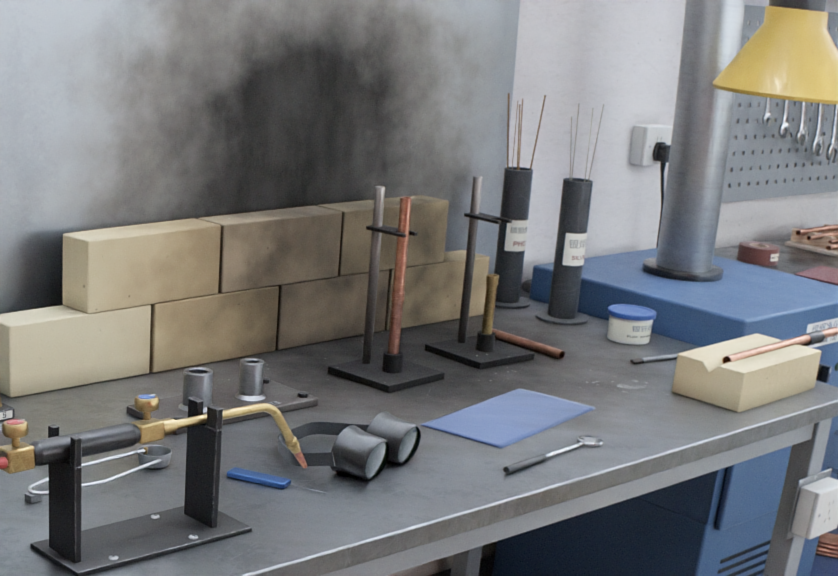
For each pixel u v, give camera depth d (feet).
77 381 6.574
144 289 6.581
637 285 7.911
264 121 7.126
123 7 6.438
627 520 8.206
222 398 6.305
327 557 4.835
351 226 7.144
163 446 5.644
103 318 6.519
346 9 7.141
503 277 8.071
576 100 8.407
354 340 7.373
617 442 5.895
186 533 4.928
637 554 8.197
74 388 6.560
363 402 6.383
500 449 5.803
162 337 6.735
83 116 6.547
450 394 6.507
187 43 6.701
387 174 7.718
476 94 7.868
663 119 8.942
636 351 7.254
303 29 7.041
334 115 7.359
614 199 8.945
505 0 7.727
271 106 7.114
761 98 9.193
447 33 7.579
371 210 7.177
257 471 5.551
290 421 6.125
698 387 6.446
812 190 9.954
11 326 6.275
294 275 7.051
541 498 5.395
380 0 7.240
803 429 6.619
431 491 5.355
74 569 4.647
